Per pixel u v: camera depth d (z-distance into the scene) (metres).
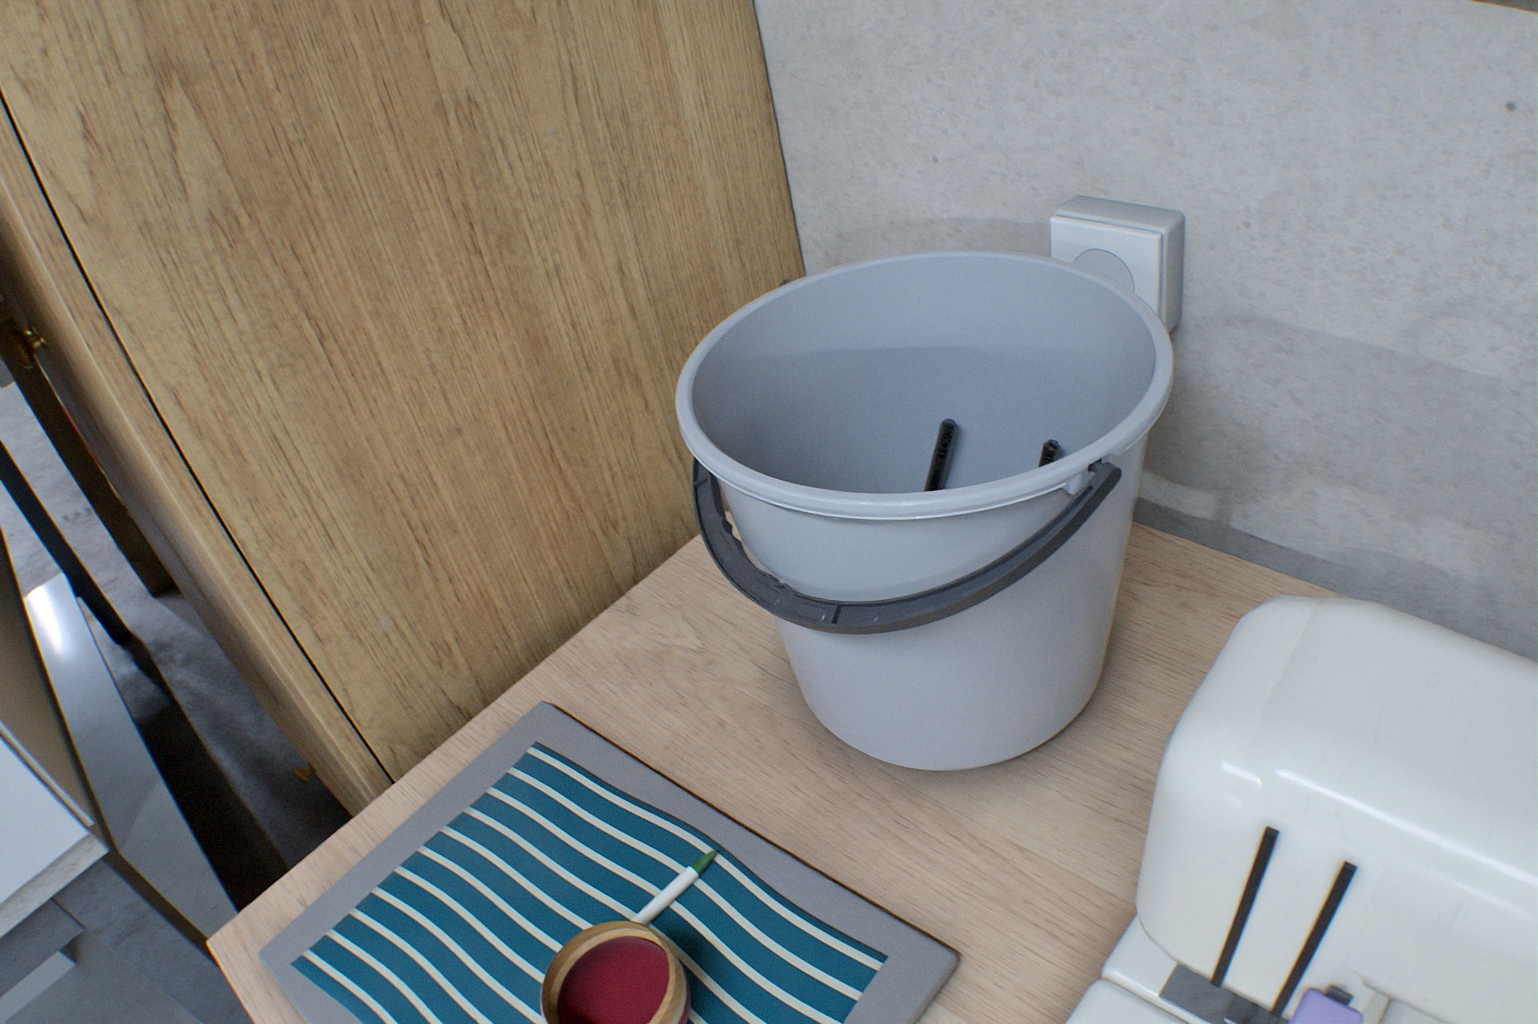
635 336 0.791
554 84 0.656
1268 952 0.277
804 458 0.686
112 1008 1.112
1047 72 0.636
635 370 0.803
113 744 1.546
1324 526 0.689
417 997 0.524
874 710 0.573
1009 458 0.699
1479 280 0.507
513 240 0.676
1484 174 0.470
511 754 0.666
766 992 0.497
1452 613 0.644
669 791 0.618
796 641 0.579
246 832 1.647
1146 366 0.524
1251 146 0.567
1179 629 0.659
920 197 0.780
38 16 0.398
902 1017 0.473
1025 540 0.440
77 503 2.879
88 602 2.100
